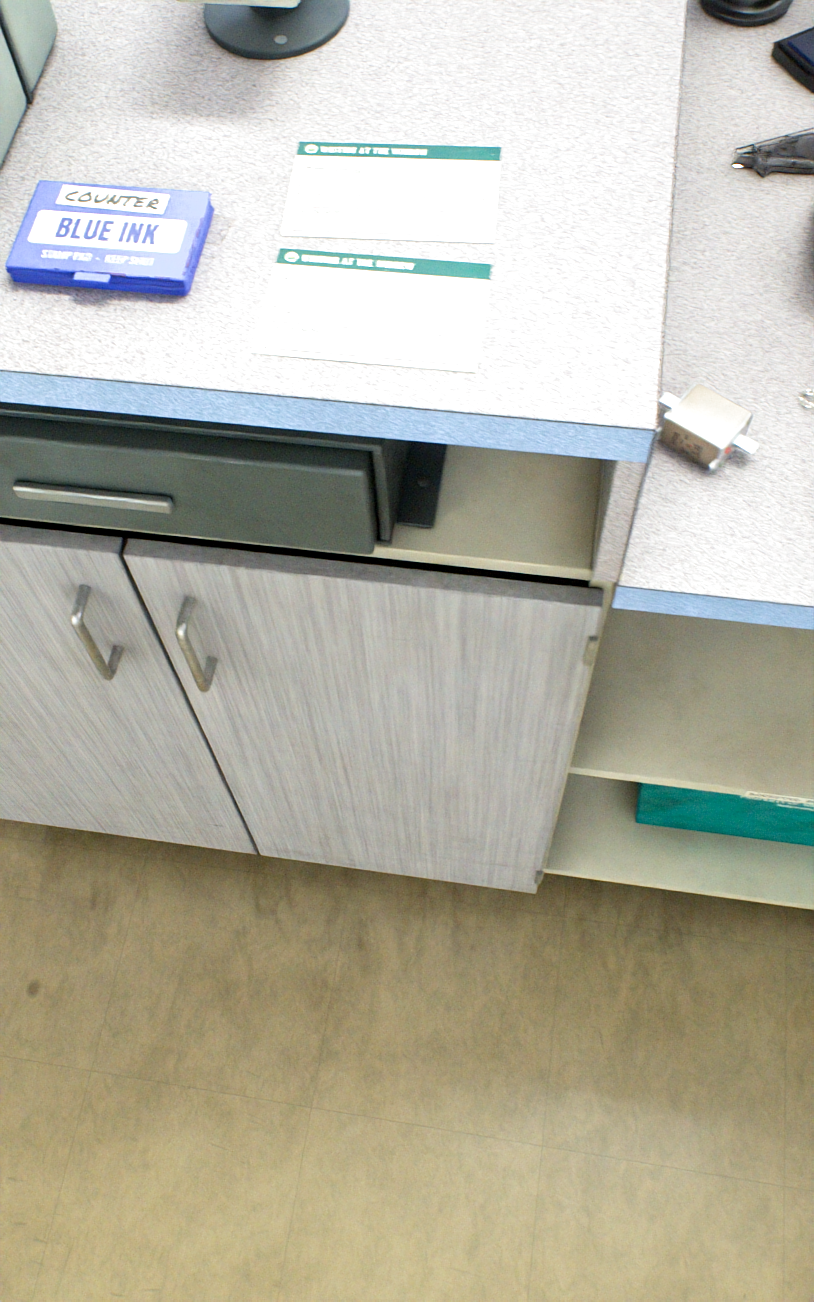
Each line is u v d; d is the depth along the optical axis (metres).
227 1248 1.508
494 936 1.668
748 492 0.888
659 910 1.671
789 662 1.297
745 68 1.100
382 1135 1.558
